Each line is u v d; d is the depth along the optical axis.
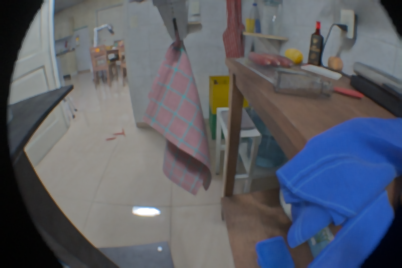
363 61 0.473
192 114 0.279
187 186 0.393
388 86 0.239
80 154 1.465
